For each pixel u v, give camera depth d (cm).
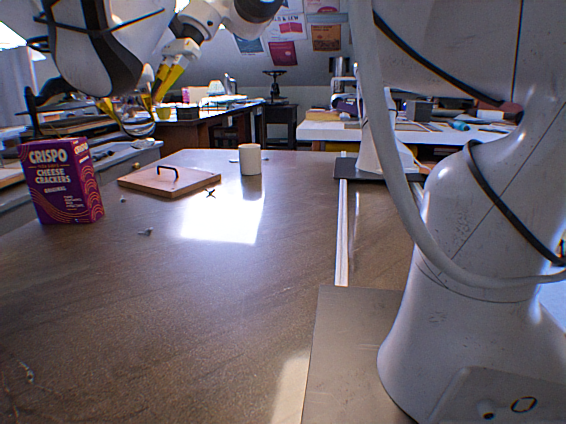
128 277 53.2
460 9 15.9
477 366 22.1
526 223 18.4
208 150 154.8
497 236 19.4
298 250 61.7
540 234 18.6
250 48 407.1
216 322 43.1
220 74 474.9
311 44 393.6
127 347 38.4
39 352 36.5
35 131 157.5
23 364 34.4
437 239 22.9
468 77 18.9
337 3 321.2
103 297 47.9
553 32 14.1
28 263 56.9
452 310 23.0
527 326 21.9
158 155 169.1
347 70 447.9
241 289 50.2
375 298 43.5
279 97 426.6
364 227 70.9
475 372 22.4
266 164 125.9
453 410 24.4
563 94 15.0
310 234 68.1
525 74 16.5
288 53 412.9
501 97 19.5
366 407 28.2
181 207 83.9
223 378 34.5
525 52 15.6
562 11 13.4
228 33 382.6
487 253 20.1
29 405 29.3
